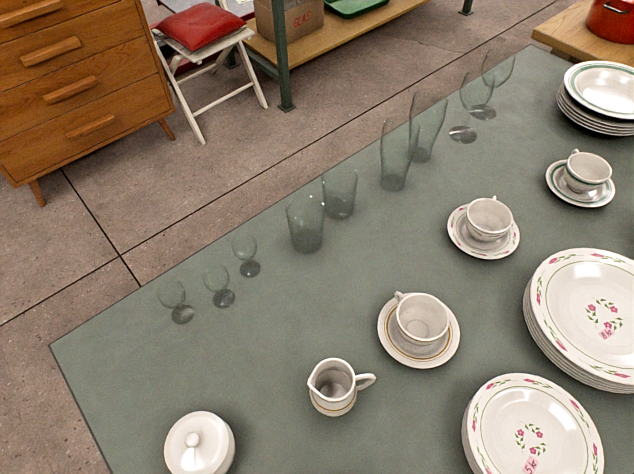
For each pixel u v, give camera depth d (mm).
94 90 1792
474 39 2716
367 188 1008
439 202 977
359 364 764
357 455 679
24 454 1375
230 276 878
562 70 1258
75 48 1652
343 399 647
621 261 807
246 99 2417
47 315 1663
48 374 1526
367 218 956
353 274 873
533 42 2680
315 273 876
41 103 1691
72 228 1910
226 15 1913
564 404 667
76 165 2144
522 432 654
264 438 697
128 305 845
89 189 2046
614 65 1126
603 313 762
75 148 1889
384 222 948
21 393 1489
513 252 893
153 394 743
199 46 1849
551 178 987
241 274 880
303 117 2313
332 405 660
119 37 1730
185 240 1856
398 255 897
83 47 1667
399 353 756
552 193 984
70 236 1885
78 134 1824
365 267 882
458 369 754
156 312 834
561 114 1144
